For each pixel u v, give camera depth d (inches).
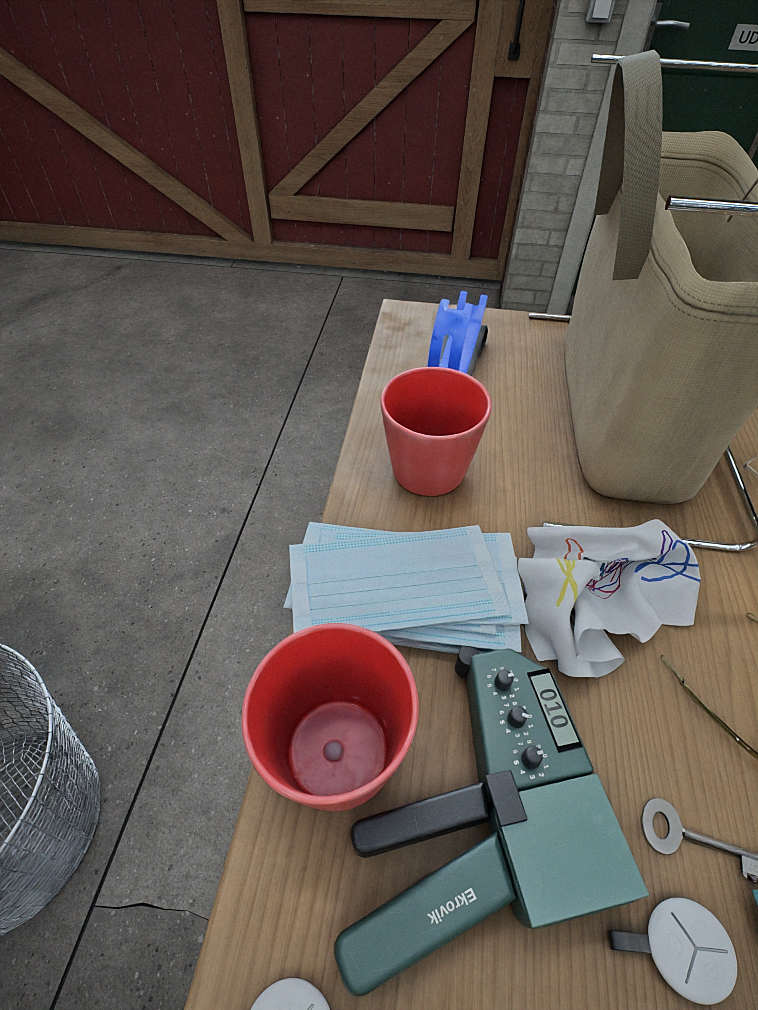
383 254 107.21
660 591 18.49
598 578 18.68
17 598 60.15
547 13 77.59
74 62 91.82
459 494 22.31
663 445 18.85
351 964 11.63
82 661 55.46
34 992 38.92
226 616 59.08
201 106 94.09
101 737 50.61
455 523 21.30
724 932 12.77
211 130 96.68
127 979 39.48
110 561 63.57
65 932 41.19
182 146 99.31
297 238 109.05
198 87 92.04
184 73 90.80
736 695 16.93
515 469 23.30
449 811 13.73
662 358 16.71
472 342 27.07
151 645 56.73
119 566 63.13
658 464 19.64
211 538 65.98
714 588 19.50
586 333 23.90
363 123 91.83
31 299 102.28
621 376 19.13
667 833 14.43
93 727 51.19
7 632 57.44
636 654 17.79
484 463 23.51
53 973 39.62
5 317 98.04
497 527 21.20
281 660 13.94
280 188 101.56
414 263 107.67
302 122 93.74
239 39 84.94
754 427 25.34
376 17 81.98
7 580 61.66
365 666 14.87
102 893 42.83
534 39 79.93
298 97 91.08
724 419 17.71
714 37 75.63
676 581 18.38
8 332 94.85
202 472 73.23
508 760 14.25
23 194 110.24
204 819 46.33
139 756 49.57
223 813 46.65
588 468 21.97
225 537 66.11
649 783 15.23
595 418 21.13
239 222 108.30
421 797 14.93
